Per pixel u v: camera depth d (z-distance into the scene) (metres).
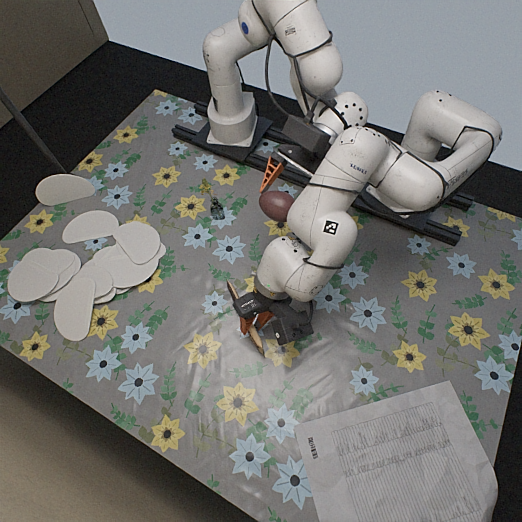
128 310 0.838
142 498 0.780
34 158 2.220
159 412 0.729
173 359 0.779
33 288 0.846
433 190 0.564
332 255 0.566
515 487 1.314
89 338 0.810
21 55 2.284
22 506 0.482
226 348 0.786
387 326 0.794
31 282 0.856
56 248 0.929
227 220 0.949
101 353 0.792
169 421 0.720
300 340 0.787
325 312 0.816
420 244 0.890
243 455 0.686
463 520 0.622
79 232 0.945
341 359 0.764
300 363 0.764
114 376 0.767
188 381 0.756
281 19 0.591
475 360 0.752
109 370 0.774
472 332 0.780
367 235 0.909
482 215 0.923
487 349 0.761
